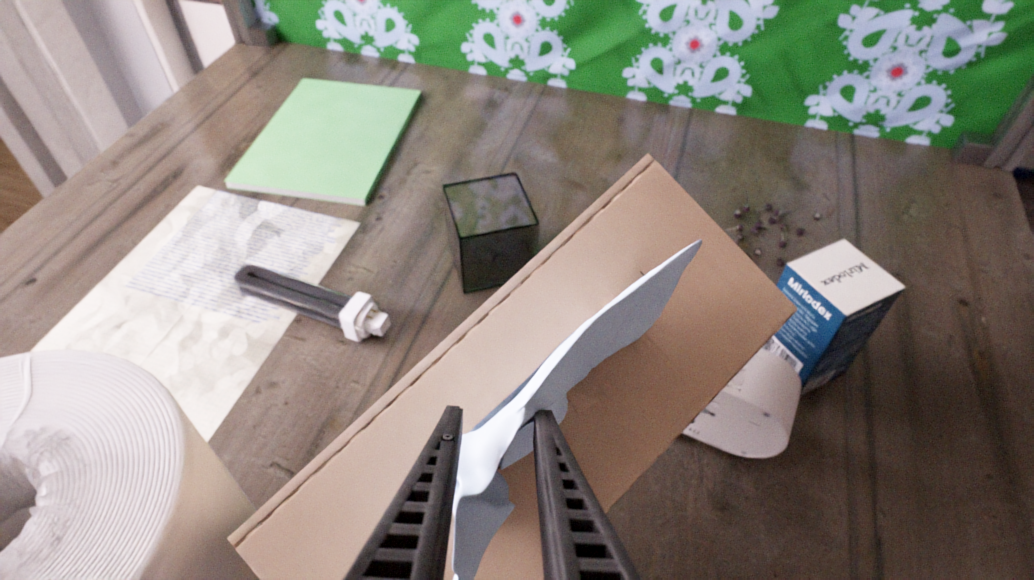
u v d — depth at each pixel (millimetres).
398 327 604
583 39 824
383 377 567
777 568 455
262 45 962
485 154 782
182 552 290
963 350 578
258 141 788
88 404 316
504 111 844
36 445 294
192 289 639
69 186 750
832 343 487
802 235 676
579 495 137
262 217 710
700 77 811
